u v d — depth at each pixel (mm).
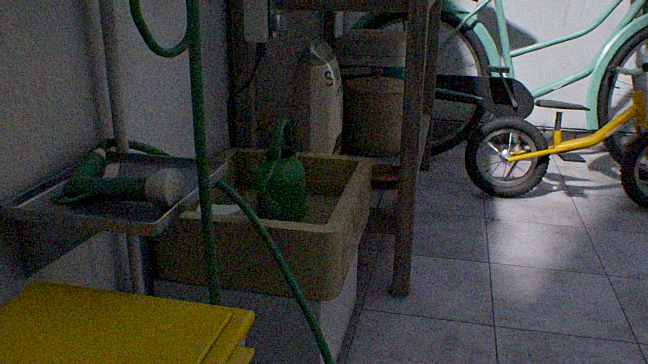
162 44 1127
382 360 1321
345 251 1100
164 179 734
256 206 1375
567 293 1596
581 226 2007
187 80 1248
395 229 1520
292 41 2026
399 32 2240
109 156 948
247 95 1478
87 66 900
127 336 625
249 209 1038
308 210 1357
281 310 1093
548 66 2767
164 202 736
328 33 2413
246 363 607
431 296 1577
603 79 2299
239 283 1092
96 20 912
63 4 831
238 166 1457
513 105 2441
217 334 634
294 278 1002
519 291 1605
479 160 2234
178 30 1187
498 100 2476
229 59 1472
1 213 735
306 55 1525
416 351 1353
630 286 1633
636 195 2115
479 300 1560
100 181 764
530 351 1355
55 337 621
